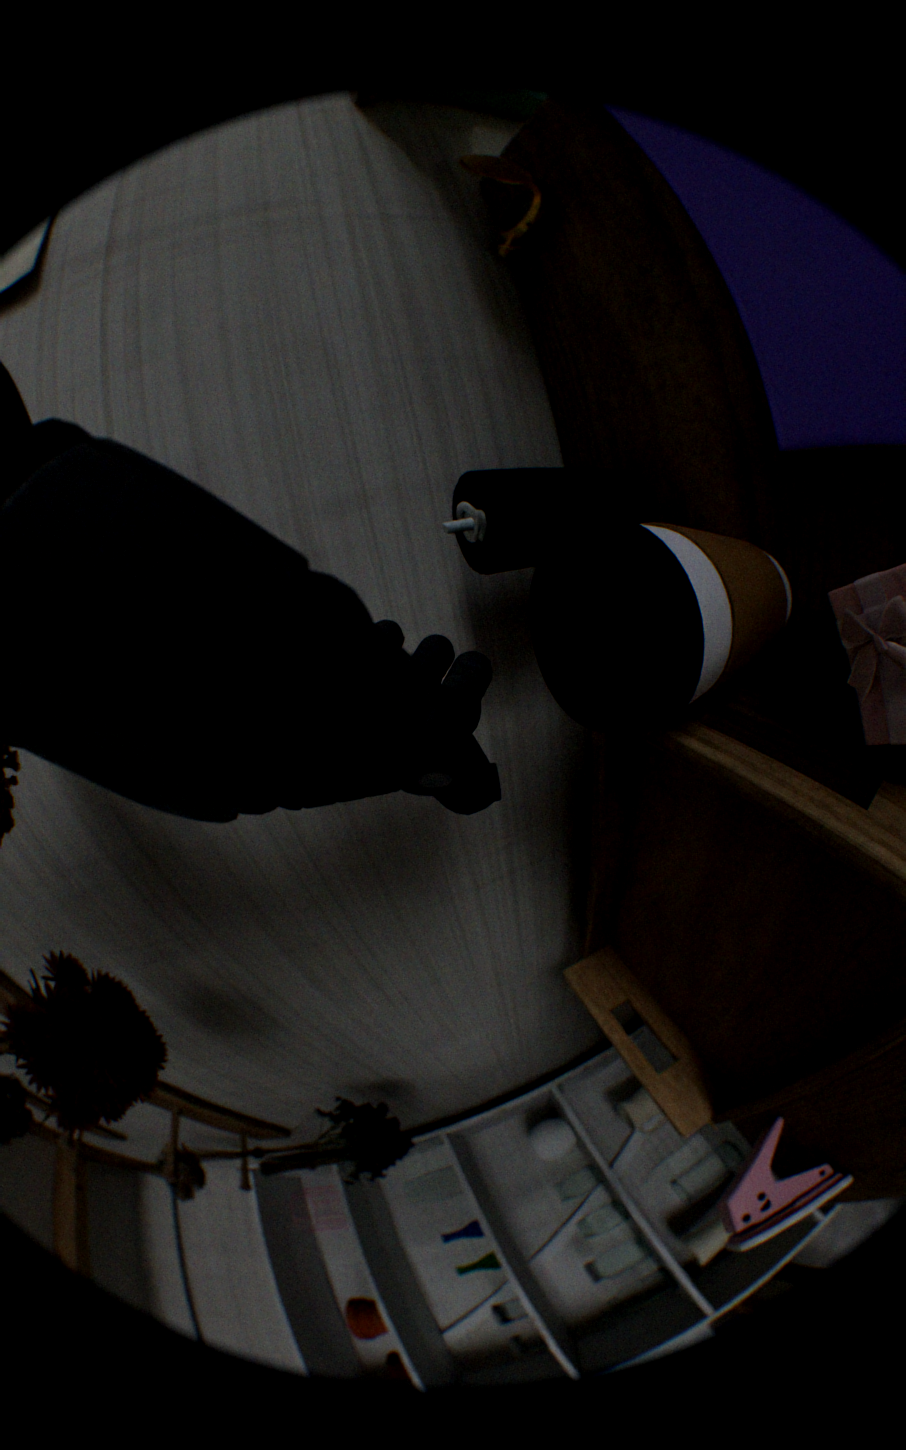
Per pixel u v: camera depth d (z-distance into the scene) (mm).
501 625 234
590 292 100
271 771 58
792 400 60
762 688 136
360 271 107
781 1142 107
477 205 88
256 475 151
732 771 102
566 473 141
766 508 100
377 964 322
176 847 210
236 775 52
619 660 90
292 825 236
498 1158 717
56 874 176
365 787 82
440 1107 662
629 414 136
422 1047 441
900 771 69
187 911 230
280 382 131
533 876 345
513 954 397
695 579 74
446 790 77
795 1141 94
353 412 153
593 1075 919
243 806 56
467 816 284
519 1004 474
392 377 149
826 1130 73
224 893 236
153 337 87
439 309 134
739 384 78
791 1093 91
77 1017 107
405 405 159
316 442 154
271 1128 450
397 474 176
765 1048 141
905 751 72
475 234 104
